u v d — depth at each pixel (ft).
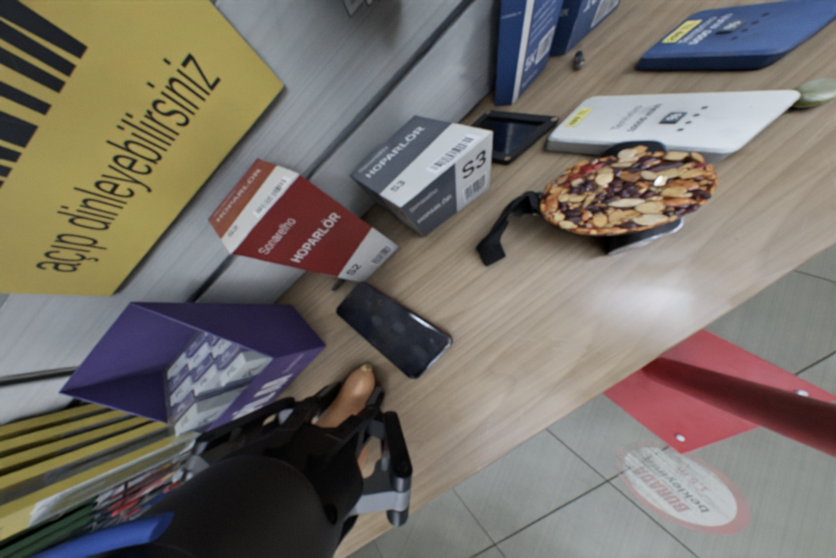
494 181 0.688
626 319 0.441
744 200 0.419
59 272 0.453
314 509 0.217
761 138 0.436
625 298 0.452
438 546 2.526
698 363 2.052
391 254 0.788
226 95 0.403
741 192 0.424
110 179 0.396
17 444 0.622
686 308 0.408
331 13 0.412
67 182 0.369
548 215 0.485
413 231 0.775
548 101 0.692
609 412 2.243
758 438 1.805
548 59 0.747
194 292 0.703
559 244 0.543
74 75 0.301
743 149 0.443
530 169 0.645
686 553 1.785
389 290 0.740
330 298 0.860
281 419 0.463
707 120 0.447
